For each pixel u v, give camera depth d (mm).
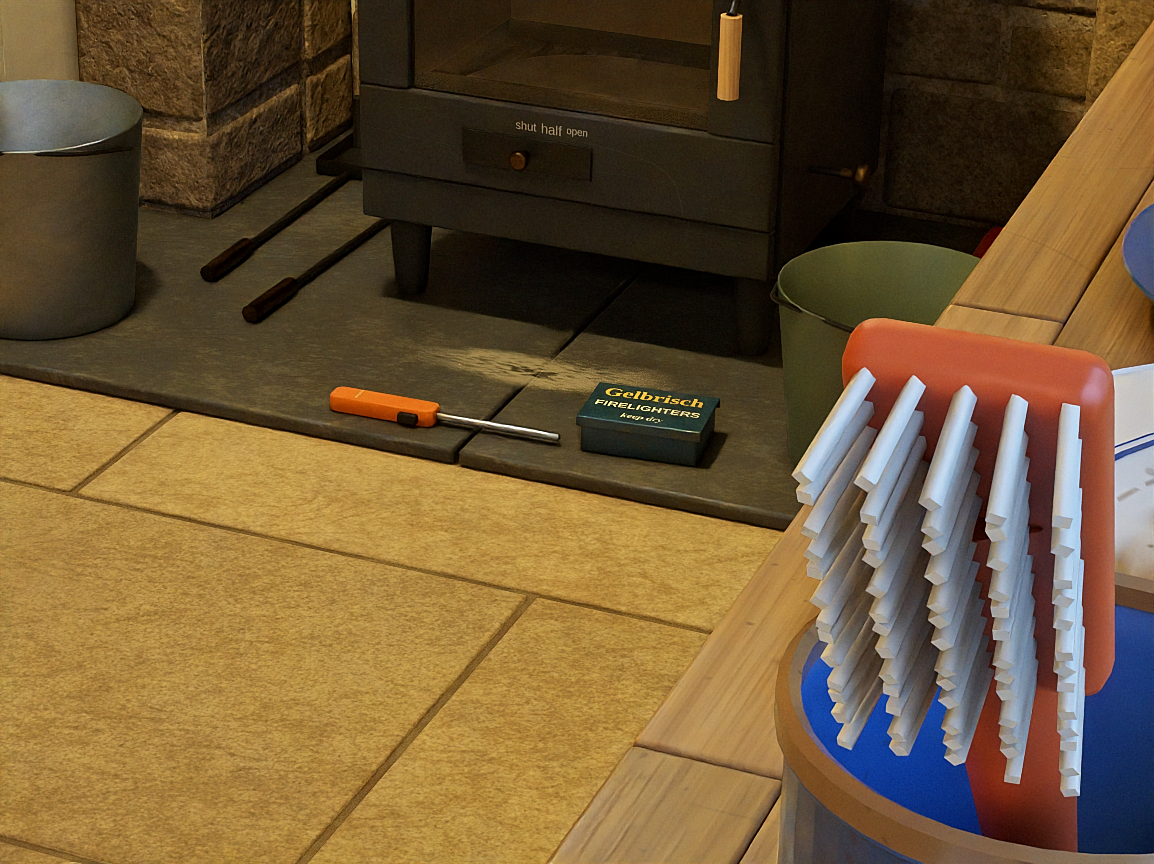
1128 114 1084
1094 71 2860
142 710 2358
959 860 384
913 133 3386
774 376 2982
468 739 2323
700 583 2585
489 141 2986
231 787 2249
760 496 2712
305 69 3568
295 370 2975
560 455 2791
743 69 2834
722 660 682
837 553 313
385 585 2572
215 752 2298
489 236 3357
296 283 3166
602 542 2658
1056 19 3260
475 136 2990
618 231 2978
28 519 2684
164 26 3295
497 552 2635
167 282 3202
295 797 2236
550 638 2484
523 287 3206
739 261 2935
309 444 2850
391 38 2984
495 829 2198
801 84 2891
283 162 3548
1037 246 949
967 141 3364
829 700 442
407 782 2259
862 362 304
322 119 3631
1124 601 456
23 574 2580
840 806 398
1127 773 467
